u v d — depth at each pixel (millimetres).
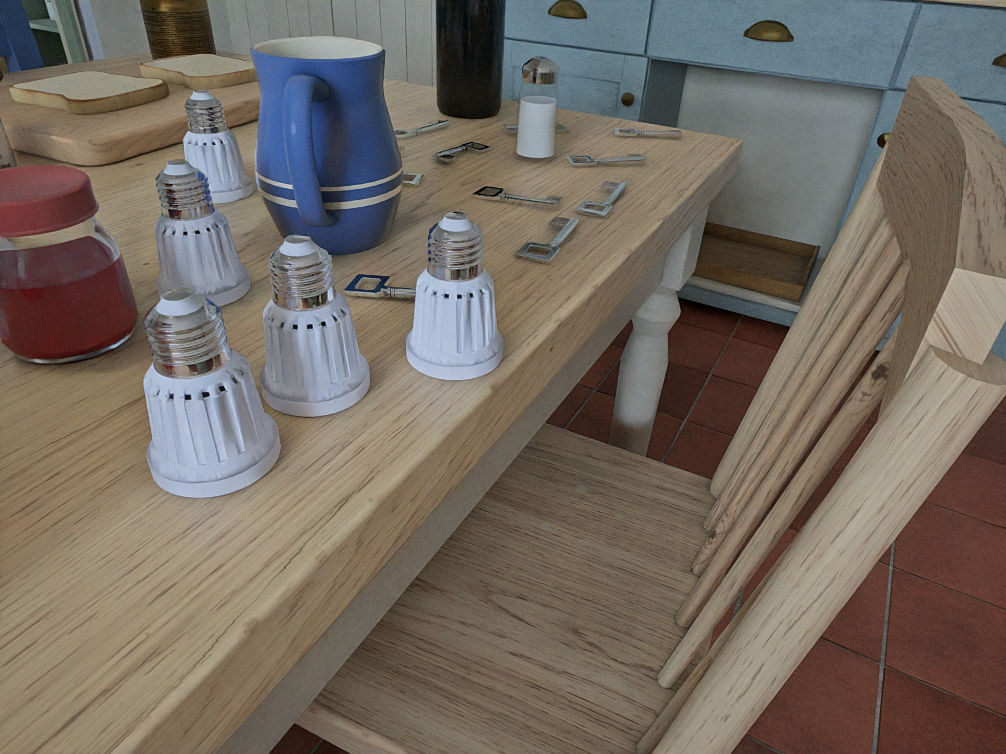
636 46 1727
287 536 248
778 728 989
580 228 506
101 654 206
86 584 227
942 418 217
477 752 496
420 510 301
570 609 602
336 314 295
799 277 1992
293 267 278
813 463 386
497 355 341
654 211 542
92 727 188
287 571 235
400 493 279
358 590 272
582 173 615
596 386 1697
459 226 309
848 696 1036
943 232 287
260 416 272
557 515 696
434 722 513
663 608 607
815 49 1545
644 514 702
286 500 263
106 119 613
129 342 351
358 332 369
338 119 400
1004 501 1410
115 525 249
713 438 1541
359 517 258
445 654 560
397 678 541
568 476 745
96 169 567
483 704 526
